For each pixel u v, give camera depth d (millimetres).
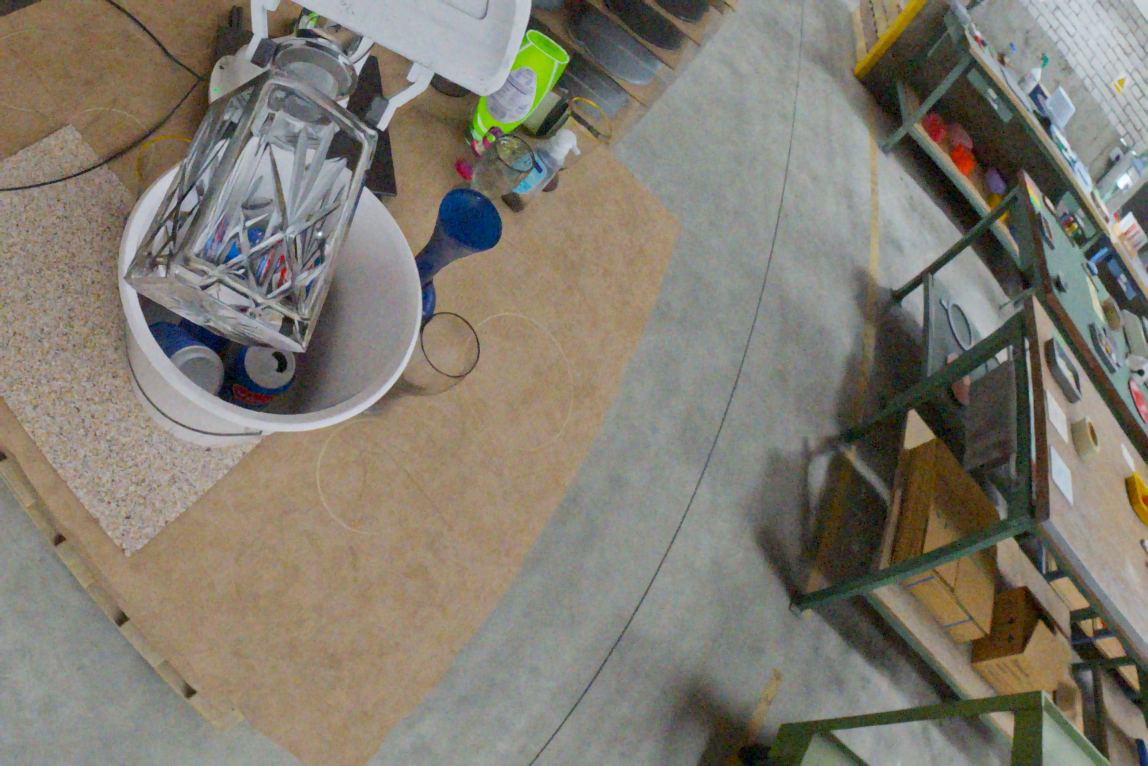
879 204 2091
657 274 922
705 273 1698
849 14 3671
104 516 554
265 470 619
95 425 626
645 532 1074
